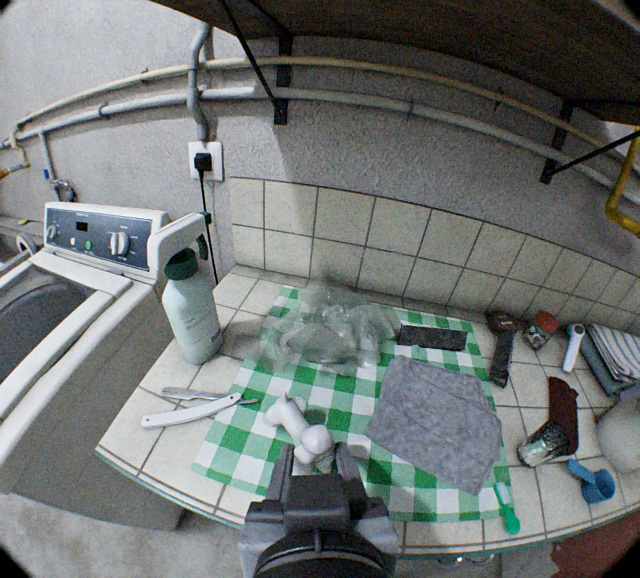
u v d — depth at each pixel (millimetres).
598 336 402
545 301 490
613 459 209
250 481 246
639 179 276
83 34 318
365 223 494
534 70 219
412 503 232
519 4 102
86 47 341
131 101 406
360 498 131
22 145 533
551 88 250
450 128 367
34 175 604
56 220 532
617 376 313
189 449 266
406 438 280
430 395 333
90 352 338
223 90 377
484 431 281
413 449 272
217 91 379
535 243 426
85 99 427
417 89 344
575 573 233
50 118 464
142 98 421
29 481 177
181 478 233
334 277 582
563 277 445
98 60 364
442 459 262
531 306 508
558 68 177
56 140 507
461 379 367
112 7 283
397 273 542
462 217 441
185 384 344
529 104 287
